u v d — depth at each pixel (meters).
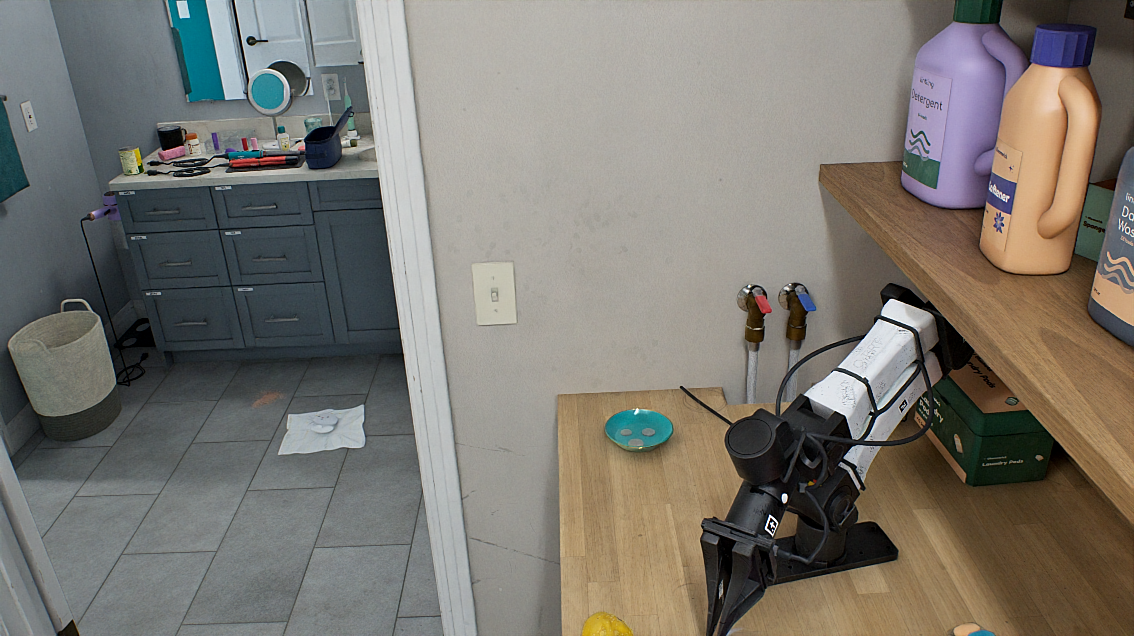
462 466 1.599
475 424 1.560
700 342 1.497
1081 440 0.683
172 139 3.666
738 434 0.956
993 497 1.230
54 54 3.594
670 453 1.361
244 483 2.993
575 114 1.321
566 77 1.297
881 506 1.224
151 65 3.693
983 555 1.125
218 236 3.461
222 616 2.431
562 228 1.401
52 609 1.932
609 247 1.417
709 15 1.262
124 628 2.399
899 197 1.203
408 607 2.441
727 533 0.924
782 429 0.951
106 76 3.708
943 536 1.162
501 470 1.605
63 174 3.635
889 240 1.080
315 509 2.851
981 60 1.064
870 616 1.041
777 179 1.373
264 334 3.665
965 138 1.102
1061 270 0.946
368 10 1.236
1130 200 0.779
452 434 1.552
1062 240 0.929
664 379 1.528
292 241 3.485
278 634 2.364
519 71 1.291
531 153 1.346
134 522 2.820
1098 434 0.680
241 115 3.796
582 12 1.257
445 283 1.439
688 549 1.163
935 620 1.030
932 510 1.211
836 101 1.320
